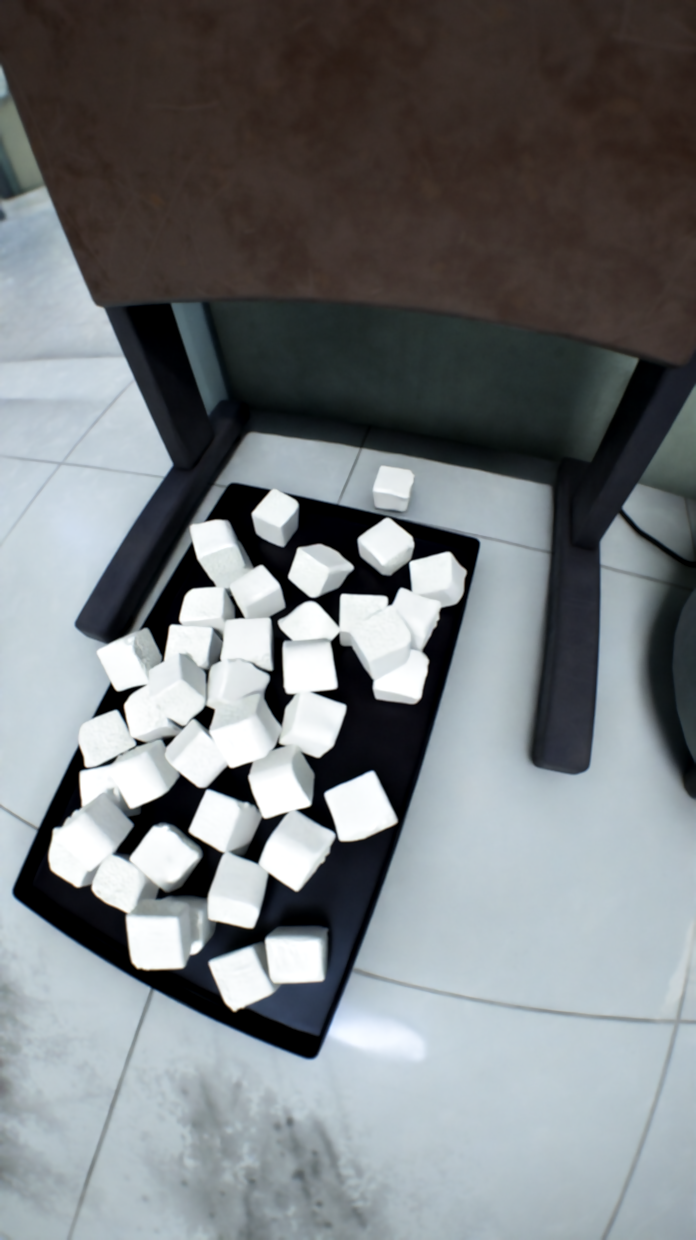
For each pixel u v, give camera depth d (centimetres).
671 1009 22.5
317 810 32.2
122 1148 19.3
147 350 33.8
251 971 23.7
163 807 32.7
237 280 22.7
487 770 33.6
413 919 28.5
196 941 25.0
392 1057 23.5
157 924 22.3
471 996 25.3
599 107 10.6
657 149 11.1
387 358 44.8
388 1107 21.5
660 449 42.3
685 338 17.5
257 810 31.1
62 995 25.6
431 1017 24.8
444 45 10.3
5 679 39.7
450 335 40.3
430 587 36.8
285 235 19.7
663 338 18.0
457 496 47.3
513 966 26.1
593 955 25.7
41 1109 20.3
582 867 29.1
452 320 38.8
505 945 27.0
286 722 32.8
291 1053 22.0
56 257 112.9
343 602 36.6
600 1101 19.8
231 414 50.5
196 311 43.7
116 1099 21.5
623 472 29.8
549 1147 18.4
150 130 15.3
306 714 31.4
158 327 34.0
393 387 47.9
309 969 23.7
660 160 11.4
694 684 27.0
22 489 53.5
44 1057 22.8
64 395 64.2
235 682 33.6
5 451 58.5
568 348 37.1
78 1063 22.8
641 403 25.8
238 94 13.5
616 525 44.4
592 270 16.7
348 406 52.2
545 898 28.3
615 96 10.0
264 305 42.8
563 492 42.2
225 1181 18.3
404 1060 23.3
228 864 27.2
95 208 19.5
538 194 14.7
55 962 27.0
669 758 32.4
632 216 13.9
